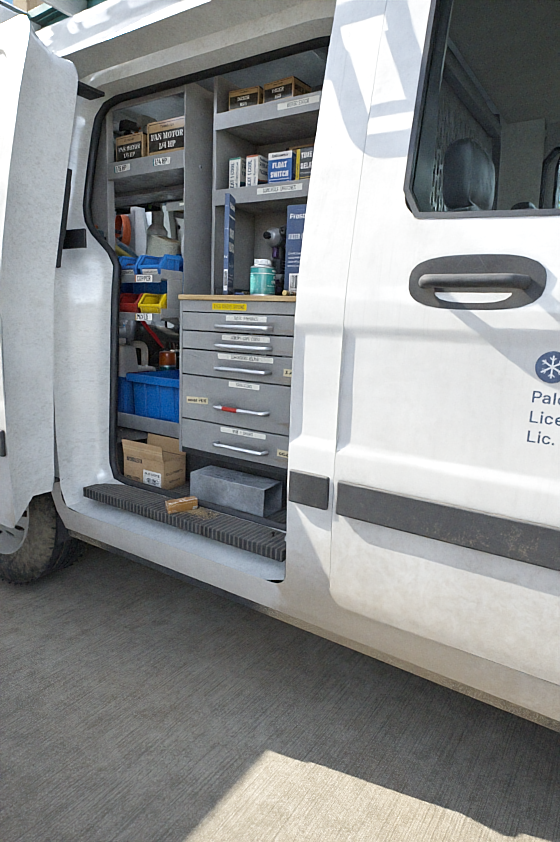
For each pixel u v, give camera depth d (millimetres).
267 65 1879
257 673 1528
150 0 1390
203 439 1602
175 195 2015
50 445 1549
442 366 948
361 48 1031
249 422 1498
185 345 1592
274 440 1458
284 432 1437
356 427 1056
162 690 1444
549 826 1093
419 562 1021
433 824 1088
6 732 1280
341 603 1143
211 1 1268
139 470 1709
